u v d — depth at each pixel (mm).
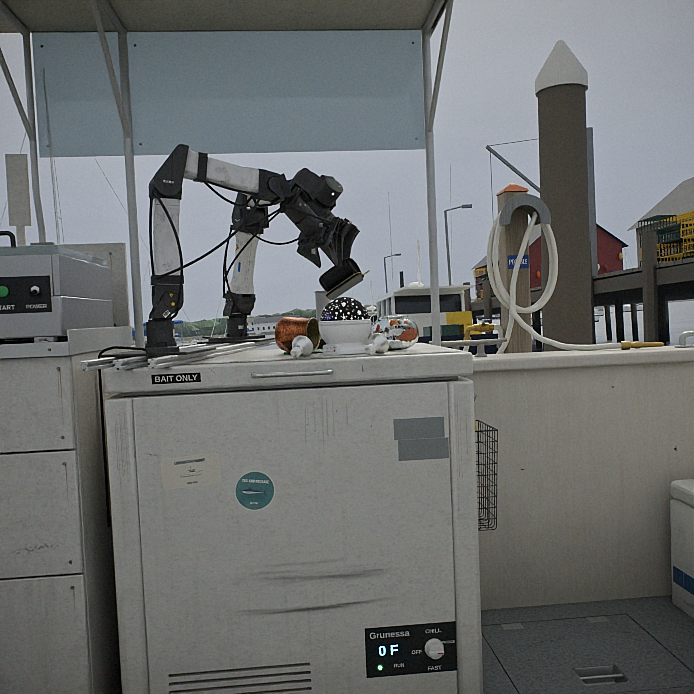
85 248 1912
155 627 1438
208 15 1819
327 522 1459
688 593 2017
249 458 1438
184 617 1442
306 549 1458
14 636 1414
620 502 2145
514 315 2444
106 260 1918
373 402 1456
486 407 2094
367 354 1500
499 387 2094
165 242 1548
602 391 2123
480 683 1506
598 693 1643
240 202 2032
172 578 1436
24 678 1419
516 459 2110
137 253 1902
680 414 2149
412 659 1489
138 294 1905
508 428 2103
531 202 2448
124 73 1873
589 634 1938
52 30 1871
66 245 1907
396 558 1476
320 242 1712
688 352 2111
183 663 1447
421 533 1478
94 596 1488
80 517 1423
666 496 2157
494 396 2094
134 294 1904
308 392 1443
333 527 1461
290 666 1470
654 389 2137
